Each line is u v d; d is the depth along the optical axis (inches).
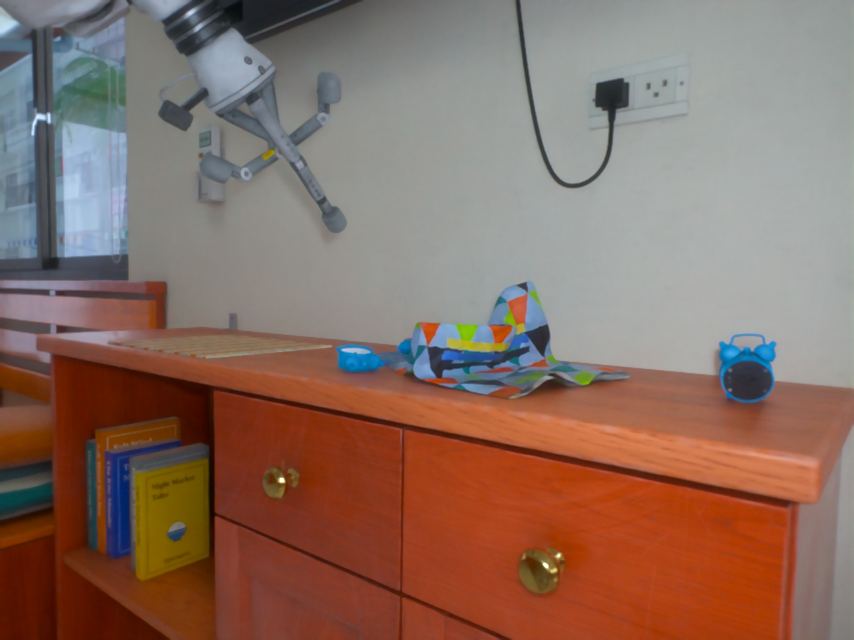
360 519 23.37
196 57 22.73
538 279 33.11
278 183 46.62
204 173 23.39
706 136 27.54
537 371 23.11
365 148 40.77
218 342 38.25
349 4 37.50
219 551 29.57
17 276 83.98
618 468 17.43
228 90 22.98
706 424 17.27
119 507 43.71
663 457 16.11
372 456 22.83
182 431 51.34
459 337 24.71
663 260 28.94
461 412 20.17
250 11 42.68
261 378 26.91
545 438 18.27
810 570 17.69
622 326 30.31
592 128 30.51
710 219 27.57
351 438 23.50
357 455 23.33
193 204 54.14
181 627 35.12
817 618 20.18
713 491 15.55
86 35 20.58
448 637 20.92
